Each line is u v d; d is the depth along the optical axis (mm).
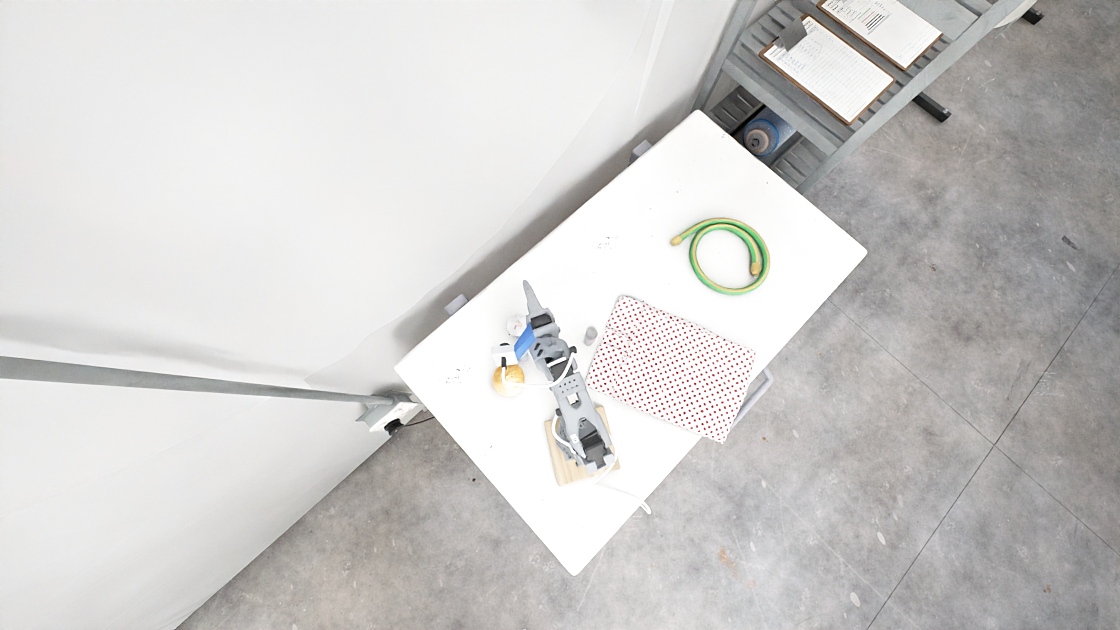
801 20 984
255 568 1454
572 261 894
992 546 1578
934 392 1728
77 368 361
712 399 819
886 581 1530
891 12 1026
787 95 952
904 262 1880
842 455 1643
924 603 1517
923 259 1889
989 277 1879
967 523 1596
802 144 1278
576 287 879
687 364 837
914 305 1827
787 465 1624
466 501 1540
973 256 1904
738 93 1320
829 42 991
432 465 1568
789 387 1706
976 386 1742
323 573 1459
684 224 930
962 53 657
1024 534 1595
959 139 2075
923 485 1626
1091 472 1668
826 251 927
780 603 1496
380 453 1571
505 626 1441
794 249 925
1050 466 1667
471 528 1517
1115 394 1759
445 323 848
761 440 1645
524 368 829
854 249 932
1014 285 1874
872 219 1932
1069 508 1627
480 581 1474
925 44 1003
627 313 863
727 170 972
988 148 2068
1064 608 1532
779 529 1561
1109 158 2084
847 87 958
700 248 916
